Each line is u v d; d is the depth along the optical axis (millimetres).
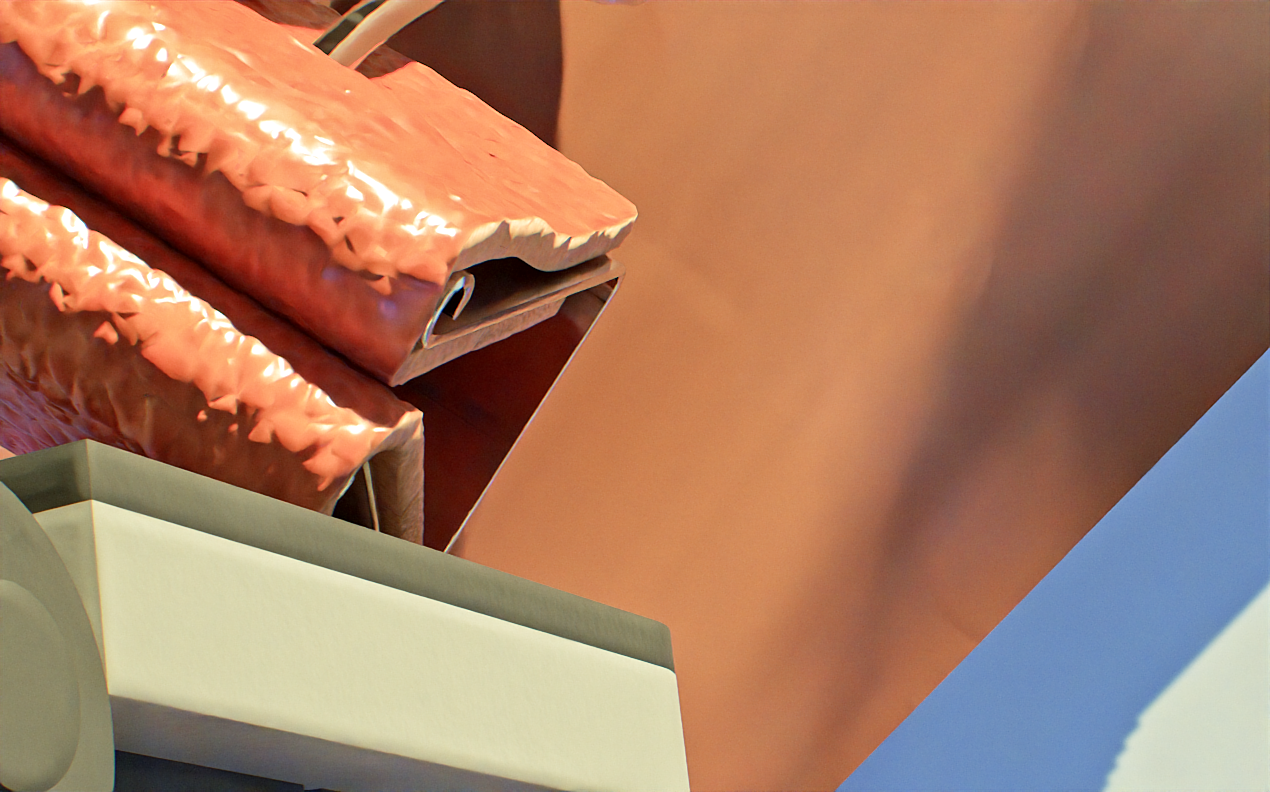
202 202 107
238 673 96
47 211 107
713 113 144
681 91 144
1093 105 143
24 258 107
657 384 143
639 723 119
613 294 127
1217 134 142
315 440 106
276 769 103
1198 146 142
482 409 127
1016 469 142
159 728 95
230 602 97
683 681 143
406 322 107
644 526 143
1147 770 135
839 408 143
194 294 107
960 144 143
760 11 144
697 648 143
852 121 143
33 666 83
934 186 143
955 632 142
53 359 107
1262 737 135
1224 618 136
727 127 144
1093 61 143
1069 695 136
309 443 106
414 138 112
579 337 127
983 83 143
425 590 107
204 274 108
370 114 111
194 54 108
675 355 143
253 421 106
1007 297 142
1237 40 142
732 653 142
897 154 143
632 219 126
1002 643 136
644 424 143
